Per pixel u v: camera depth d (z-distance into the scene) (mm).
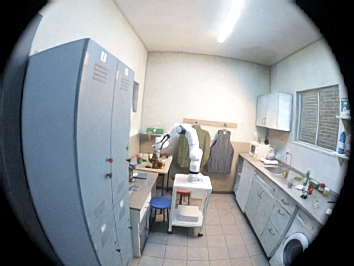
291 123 2062
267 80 2832
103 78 678
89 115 607
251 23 1469
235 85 2915
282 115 2068
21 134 567
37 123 545
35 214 592
